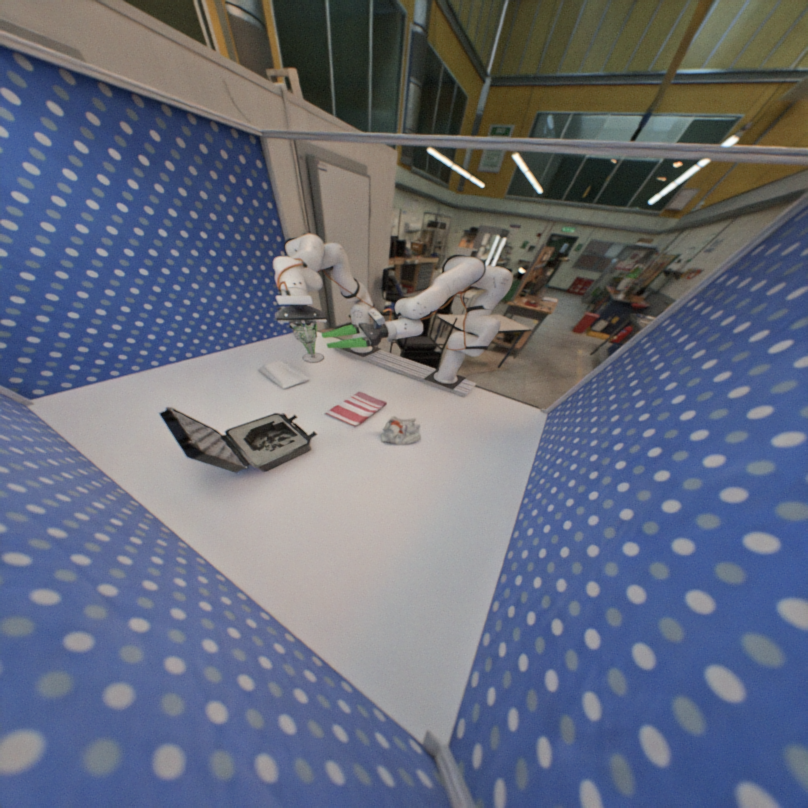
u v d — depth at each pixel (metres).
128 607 0.261
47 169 0.597
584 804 0.203
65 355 0.805
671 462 0.353
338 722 0.296
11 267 0.636
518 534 0.612
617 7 5.572
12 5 0.973
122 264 0.785
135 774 0.144
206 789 0.158
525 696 0.311
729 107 5.821
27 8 0.995
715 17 5.206
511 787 0.258
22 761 0.123
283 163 1.998
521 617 0.411
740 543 0.226
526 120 7.297
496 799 0.263
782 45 5.118
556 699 0.276
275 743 0.219
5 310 0.667
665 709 0.198
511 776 0.265
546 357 3.776
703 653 0.201
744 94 5.637
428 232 9.148
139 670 0.204
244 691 0.252
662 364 0.548
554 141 0.560
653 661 0.225
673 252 5.484
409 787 0.269
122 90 0.612
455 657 0.446
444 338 3.872
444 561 0.573
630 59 5.922
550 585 0.401
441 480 0.757
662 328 0.670
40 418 0.746
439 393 1.160
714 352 0.426
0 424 0.511
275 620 0.449
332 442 0.826
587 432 0.651
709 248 3.994
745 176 6.378
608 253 8.648
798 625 0.170
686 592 0.237
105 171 0.661
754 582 0.202
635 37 5.725
